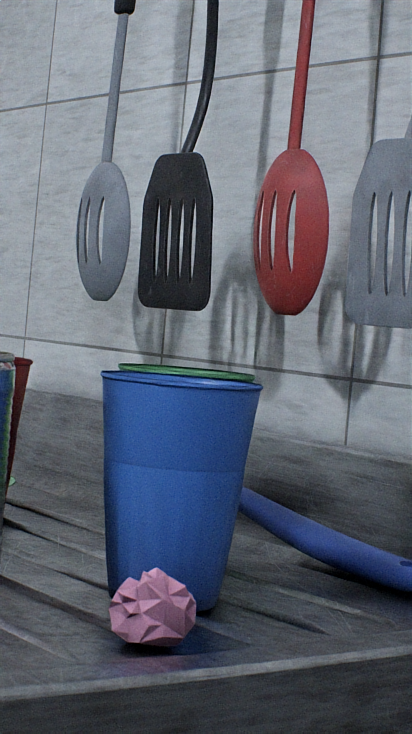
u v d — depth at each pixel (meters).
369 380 0.825
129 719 0.479
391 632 0.592
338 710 0.542
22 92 1.181
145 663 0.502
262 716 0.517
